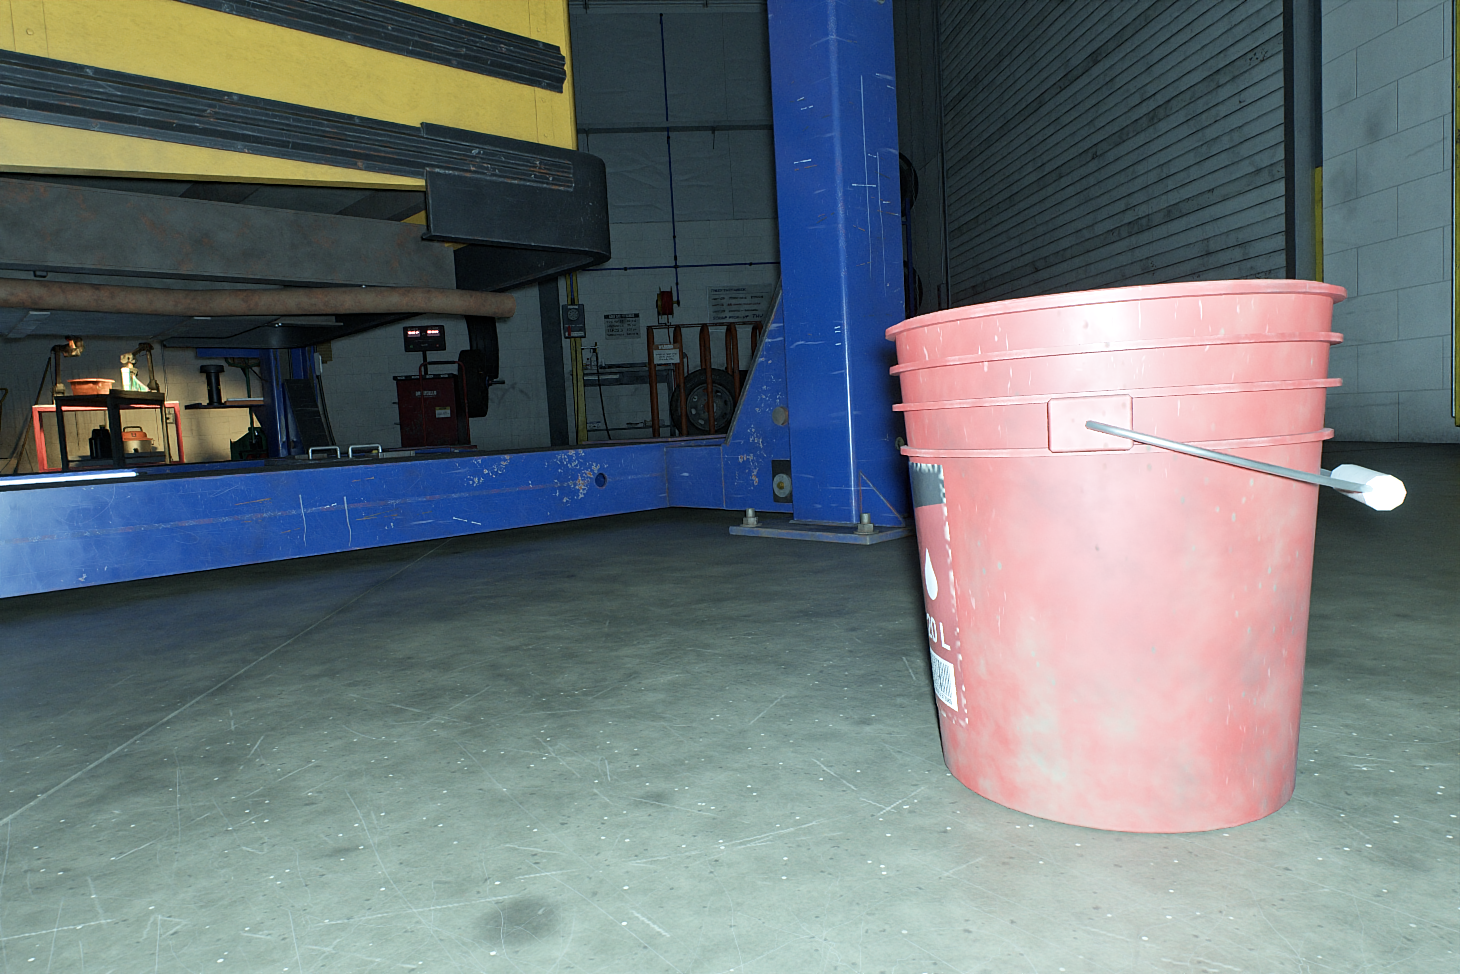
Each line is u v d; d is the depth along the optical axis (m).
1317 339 0.466
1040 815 0.516
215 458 10.489
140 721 0.805
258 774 0.658
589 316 10.841
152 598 1.483
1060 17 6.027
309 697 0.851
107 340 10.279
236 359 10.254
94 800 0.626
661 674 0.862
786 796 0.569
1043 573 0.492
